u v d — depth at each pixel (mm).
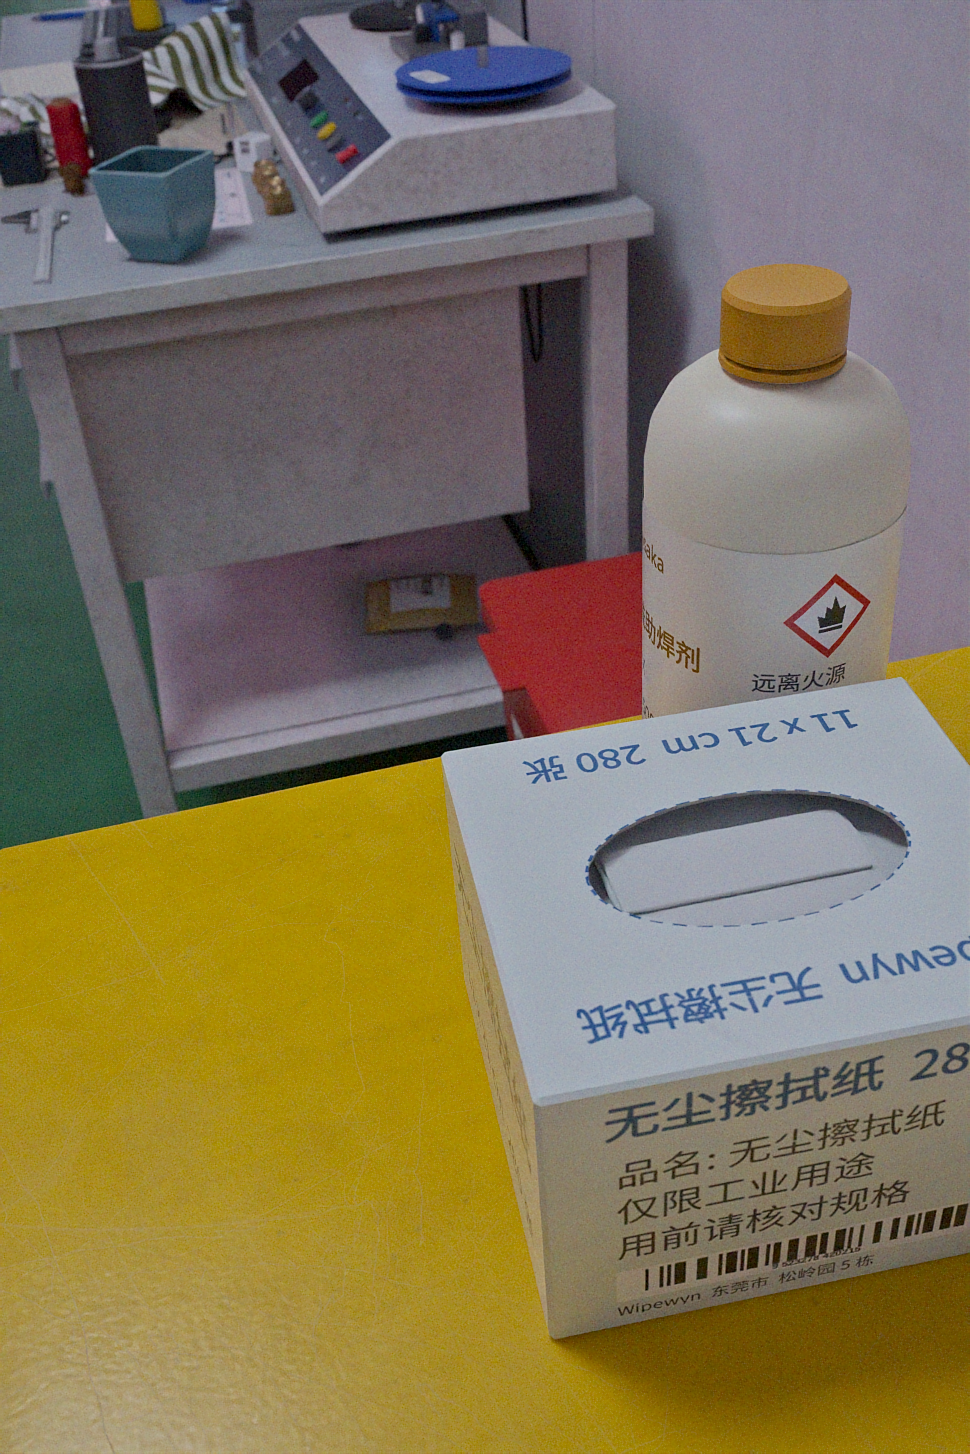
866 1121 298
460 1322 332
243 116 1819
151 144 1614
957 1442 303
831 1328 325
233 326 1401
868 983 294
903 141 1033
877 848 340
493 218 1424
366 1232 352
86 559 1498
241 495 1547
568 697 1329
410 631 1883
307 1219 357
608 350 1510
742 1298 330
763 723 366
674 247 1520
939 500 1086
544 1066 282
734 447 362
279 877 458
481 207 1405
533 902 319
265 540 1585
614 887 329
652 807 343
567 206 1439
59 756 2017
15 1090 396
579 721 1306
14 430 2920
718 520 370
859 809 352
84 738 2048
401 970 422
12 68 2143
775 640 385
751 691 397
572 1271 311
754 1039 284
